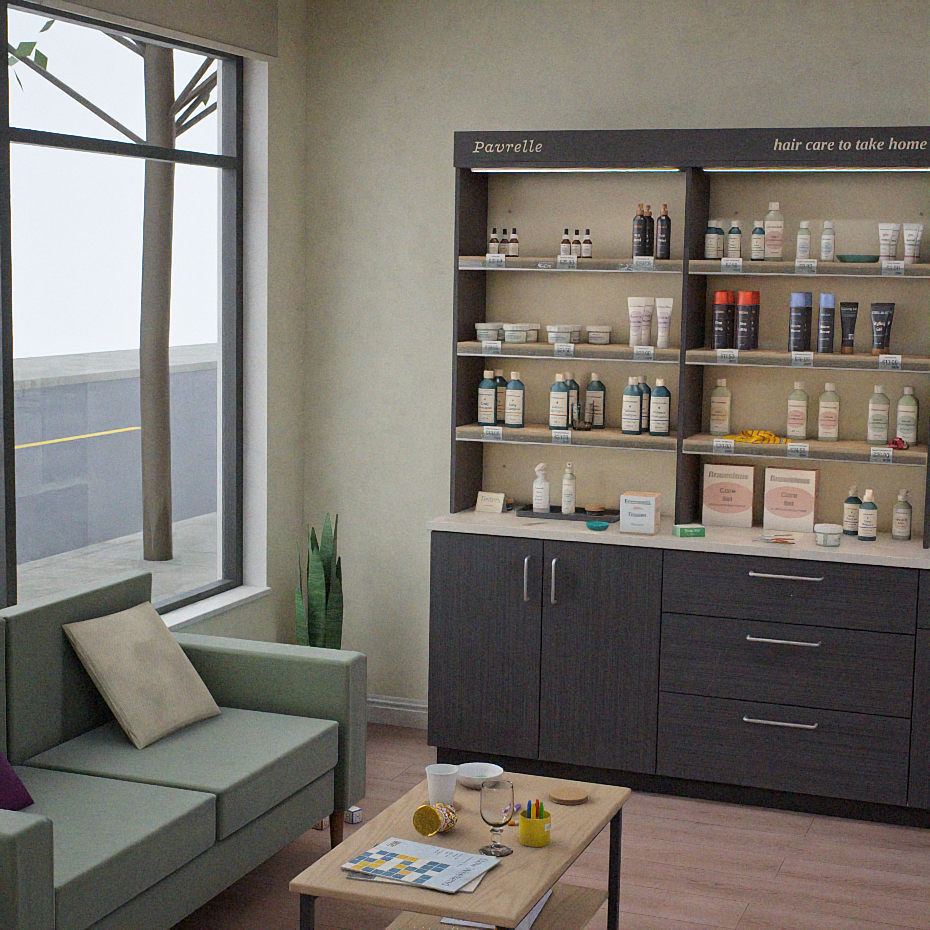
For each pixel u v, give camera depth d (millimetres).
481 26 5778
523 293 5819
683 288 5335
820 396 5419
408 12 5867
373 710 6204
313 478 6201
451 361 5955
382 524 6122
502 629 5492
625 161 5336
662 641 5303
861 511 5281
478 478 5910
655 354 5392
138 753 4313
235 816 4097
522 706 5498
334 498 6179
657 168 5342
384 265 6005
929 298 5338
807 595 5122
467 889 3419
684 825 5133
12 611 4248
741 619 5212
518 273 5817
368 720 6216
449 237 5906
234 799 4088
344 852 3634
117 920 3638
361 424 6107
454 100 5843
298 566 5912
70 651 4454
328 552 5934
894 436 5425
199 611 5543
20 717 4258
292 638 6207
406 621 6131
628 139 5325
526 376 5849
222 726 4576
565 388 5596
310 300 6125
